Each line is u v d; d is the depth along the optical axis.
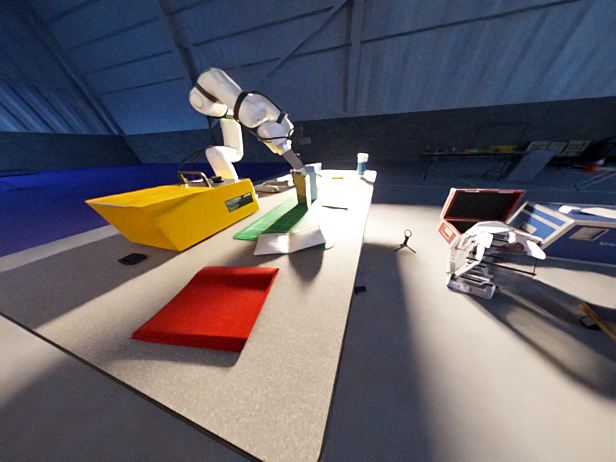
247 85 8.222
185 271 0.348
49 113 9.768
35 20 8.716
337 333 0.224
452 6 5.250
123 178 5.980
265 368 0.191
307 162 9.714
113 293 0.300
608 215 1.116
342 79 7.100
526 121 6.362
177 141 11.493
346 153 8.938
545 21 4.986
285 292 0.290
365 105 7.486
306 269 0.342
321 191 0.929
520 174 3.688
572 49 5.164
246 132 9.709
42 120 9.611
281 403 0.164
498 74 5.893
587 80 5.454
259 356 0.202
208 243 0.450
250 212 0.619
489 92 6.225
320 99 7.772
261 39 6.984
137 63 9.001
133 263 0.374
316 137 8.827
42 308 0.275
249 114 0.519
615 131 5.926
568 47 5.161
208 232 0.467
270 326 0.235
